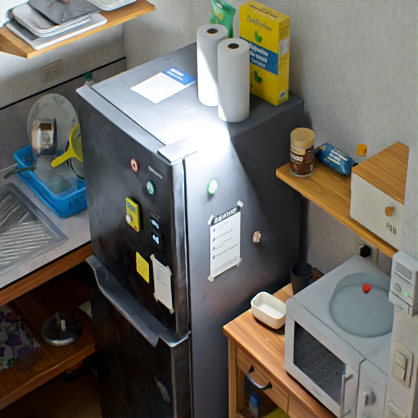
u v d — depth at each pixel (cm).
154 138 309.6
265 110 324.1
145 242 327.0
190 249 317.9
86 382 437.4
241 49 308.8
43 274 363.5
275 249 349.7
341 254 350.1
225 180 317.1
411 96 295.7
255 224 336.4
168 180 301.0
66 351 394.1
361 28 304.6
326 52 322.1
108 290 366.9
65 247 370.3
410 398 263.0
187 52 359.5
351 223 300.0
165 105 328.2
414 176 234.4
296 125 331.7
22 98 408.8
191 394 349.2
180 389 342.0
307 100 338.5
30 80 408.2
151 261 327.9
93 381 437.8
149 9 401.7
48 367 387.0
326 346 296.0
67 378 435.9
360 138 321.4
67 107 420.0
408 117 299.6
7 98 403.7
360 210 295.4
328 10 314.8
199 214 314.5
